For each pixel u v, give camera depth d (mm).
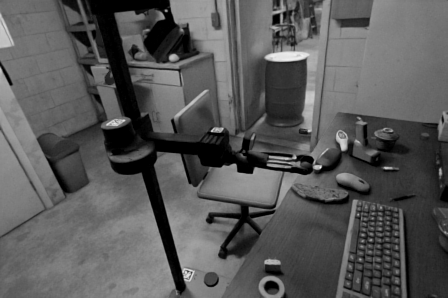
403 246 683
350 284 609
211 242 1695
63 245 1792
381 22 1231
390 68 1296
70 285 1522
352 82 2041
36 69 2944
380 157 1029
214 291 1244
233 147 2733
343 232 763
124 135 730
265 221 1807
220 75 2688
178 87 2368
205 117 1515
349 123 1354
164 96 2526
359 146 1039
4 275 1626
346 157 1091
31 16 2804
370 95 1400
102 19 678
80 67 3347
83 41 3312
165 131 2771
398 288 587
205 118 1517
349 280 622
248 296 627
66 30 3103
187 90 2407
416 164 1007
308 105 3522
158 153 2749
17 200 1954
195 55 2570
